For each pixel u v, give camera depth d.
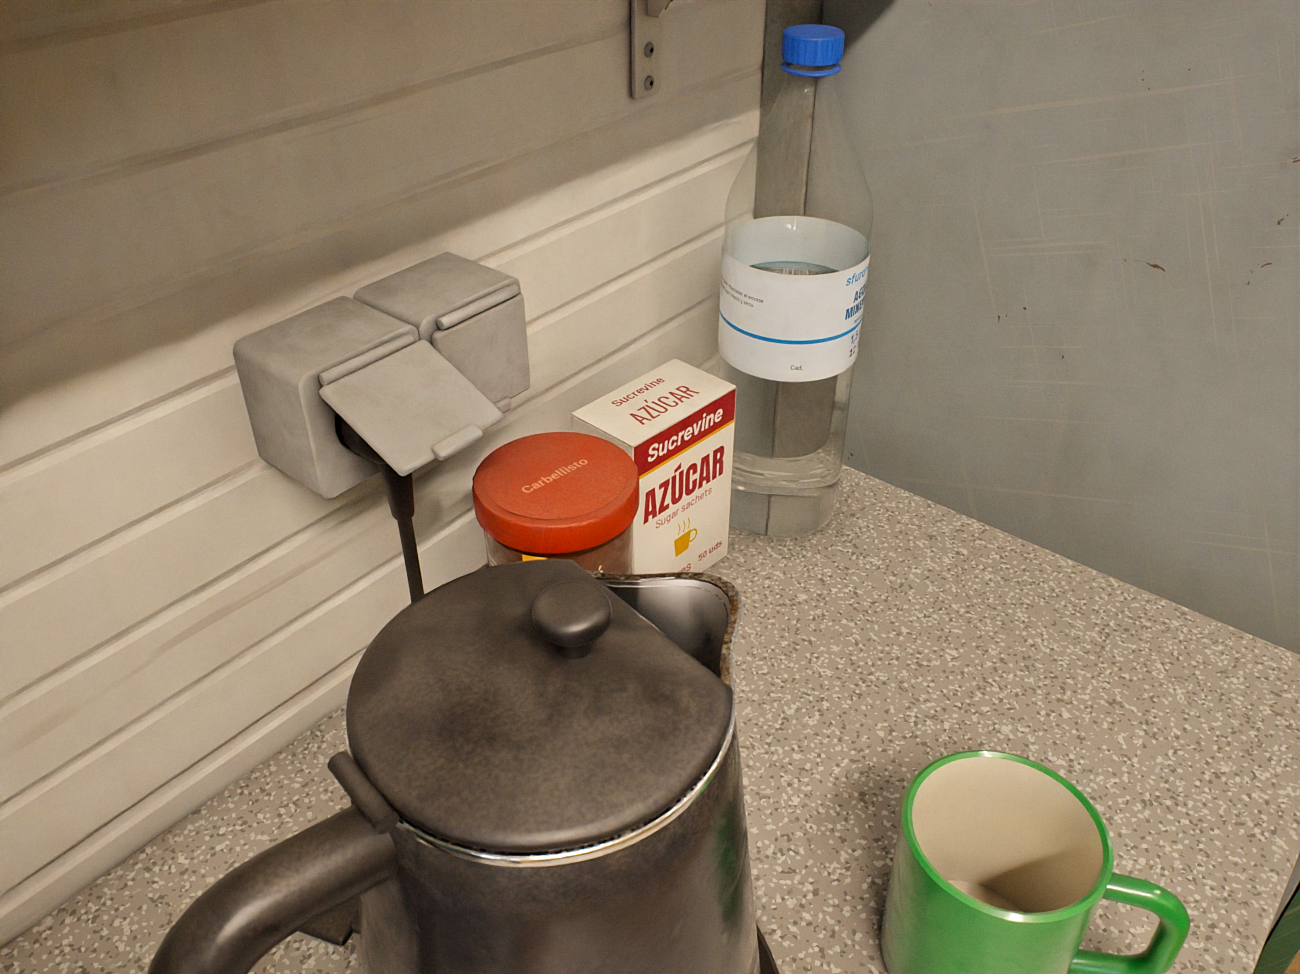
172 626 0.505
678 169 0.675
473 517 0.647
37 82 0.373
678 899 0.316
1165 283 0.664
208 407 0.475
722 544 0.710
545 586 0.359
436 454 0.442
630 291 0.684
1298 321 0.625
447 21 0.497
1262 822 0.546
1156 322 0.678
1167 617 0.670
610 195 0.634
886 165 0.750
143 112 0.405
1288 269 0.616
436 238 0.542
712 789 0.314
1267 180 0.603
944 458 0.831
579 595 0.325
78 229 0.403
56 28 0.373
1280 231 0.610
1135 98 0.627
